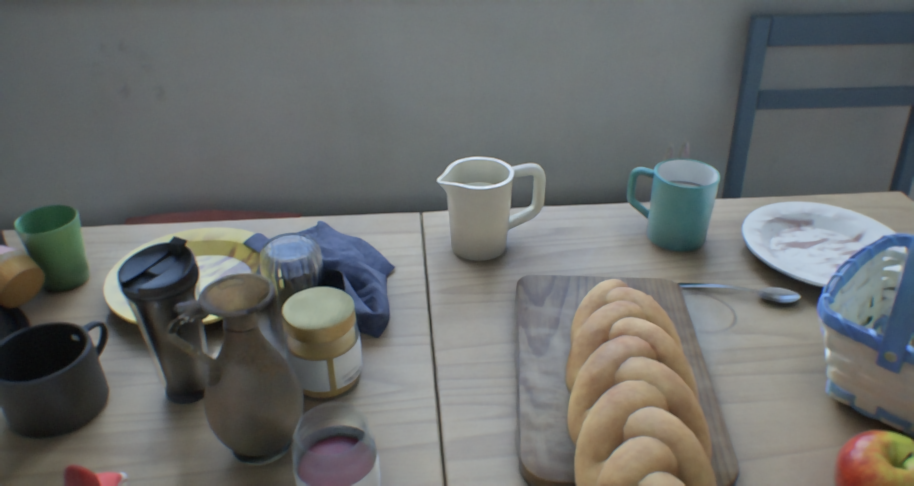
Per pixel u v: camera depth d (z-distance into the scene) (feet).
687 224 3.088
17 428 2.277
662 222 3.129
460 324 2.765
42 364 2.456
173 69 4.705
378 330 2.706
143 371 2.548
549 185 5.417
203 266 3.043
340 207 5.357
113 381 2.507
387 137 5.094
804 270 3.038
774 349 2.657
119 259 3.108
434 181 5.312
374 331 2.698
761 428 2.346
